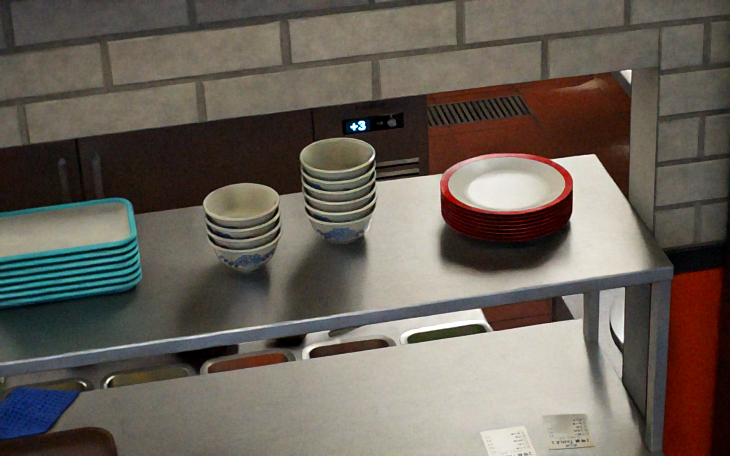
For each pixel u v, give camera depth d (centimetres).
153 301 243.5
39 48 220.6
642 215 261.7
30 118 224.8
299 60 230.2
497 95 614.0
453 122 595.3
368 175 250.3
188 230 261.4
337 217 251.3
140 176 433.3
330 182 248.1
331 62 231.8
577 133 585.8
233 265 248.0
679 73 245.6
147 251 256.0
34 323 238.8
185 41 224.9
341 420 276.0
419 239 257.5
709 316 267.8
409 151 449.0
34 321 239.3
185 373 310.6
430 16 231.7
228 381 286.3
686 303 265.5
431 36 233.2
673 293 264.0
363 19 229.6
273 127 435.8
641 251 253.0
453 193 257.0
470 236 258.0
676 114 248.8
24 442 269.2
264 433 273.2
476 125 592.9
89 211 250.8
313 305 241.7
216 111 230.9
